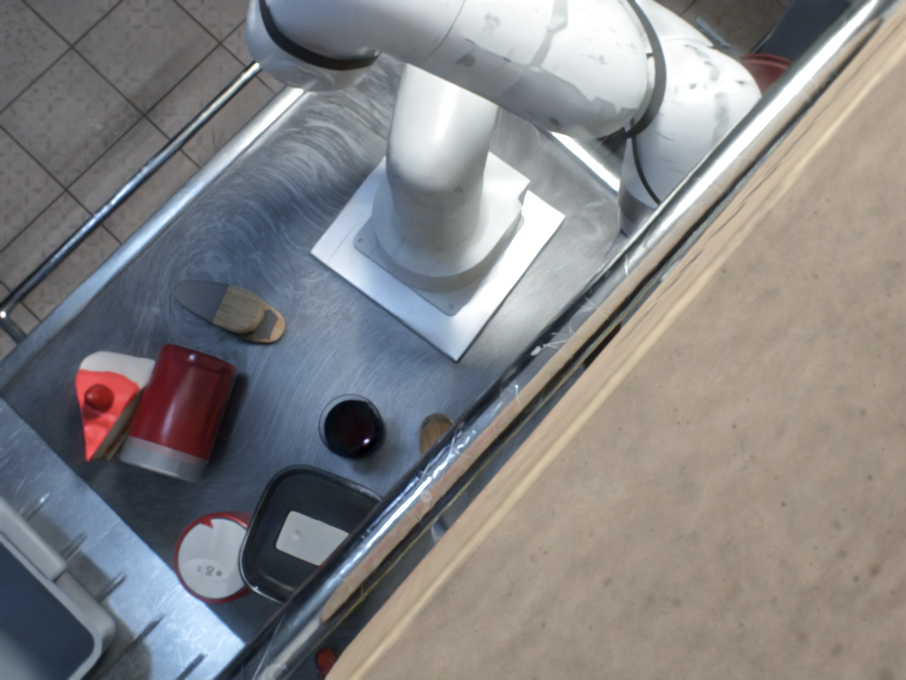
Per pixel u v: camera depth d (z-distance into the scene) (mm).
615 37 557
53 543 988
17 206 1977
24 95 2017
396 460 1001
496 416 409
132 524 989
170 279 1032
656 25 641
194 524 874
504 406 410
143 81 2024
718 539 206
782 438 210
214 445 1003
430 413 1009
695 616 203
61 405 1009
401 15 511
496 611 203
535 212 1032
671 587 204
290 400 1011
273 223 1043
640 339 220
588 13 551
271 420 1007
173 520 990
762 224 218
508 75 547
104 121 2009
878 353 213
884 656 202
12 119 2008
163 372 942
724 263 217
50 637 967
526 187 966
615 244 676
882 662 202
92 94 2019
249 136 1051
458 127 753
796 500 207
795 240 218
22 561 865
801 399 211
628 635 202
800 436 210
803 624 203
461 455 406
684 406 211
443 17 516
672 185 627
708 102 594
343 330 1024
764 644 202
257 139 1054
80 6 2051
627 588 204
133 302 1028
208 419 948
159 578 983
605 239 1042
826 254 217
